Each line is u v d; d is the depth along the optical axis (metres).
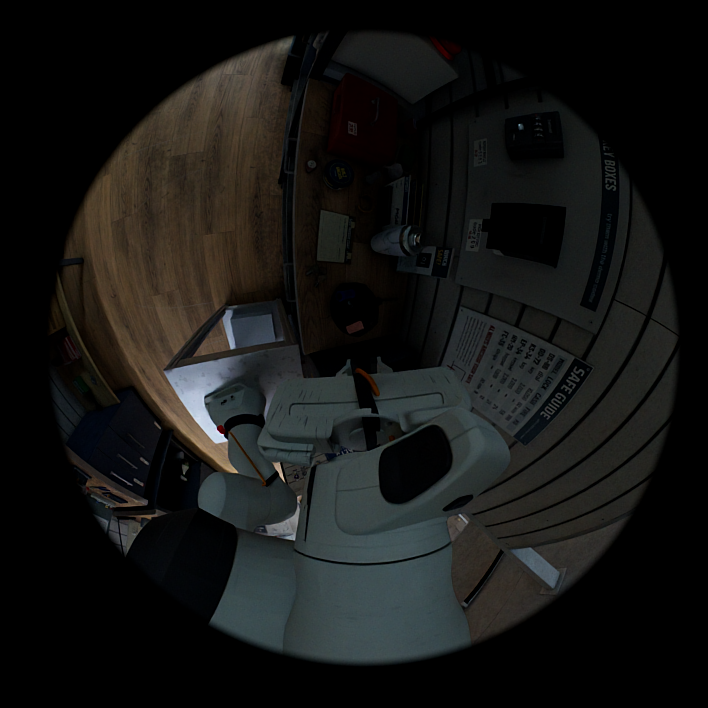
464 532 1.113
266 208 0.765
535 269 0.234
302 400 0.138
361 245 0.451
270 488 0.239
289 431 0.108
